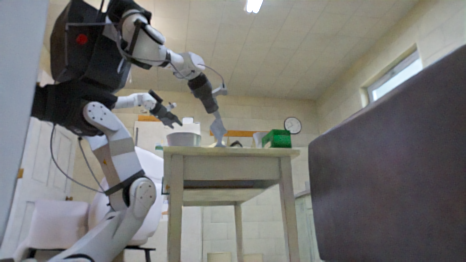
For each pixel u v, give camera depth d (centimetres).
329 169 105.9
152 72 393.0
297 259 130.3
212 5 287.1
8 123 27.3
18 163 29.4
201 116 440.4
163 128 346.1
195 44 341.4
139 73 394.2
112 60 126.5
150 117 358.3
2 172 26.7
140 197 121.5
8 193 27.8
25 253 228.9
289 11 298.6
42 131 311.6
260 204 417.1
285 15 303.6
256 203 416.7
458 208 61.5
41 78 311.0
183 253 309.6
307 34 332.9
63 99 113.7
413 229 71.4
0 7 26.3
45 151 316.6
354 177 92.4
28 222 288.7
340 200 98.8
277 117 464.6
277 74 409.3
